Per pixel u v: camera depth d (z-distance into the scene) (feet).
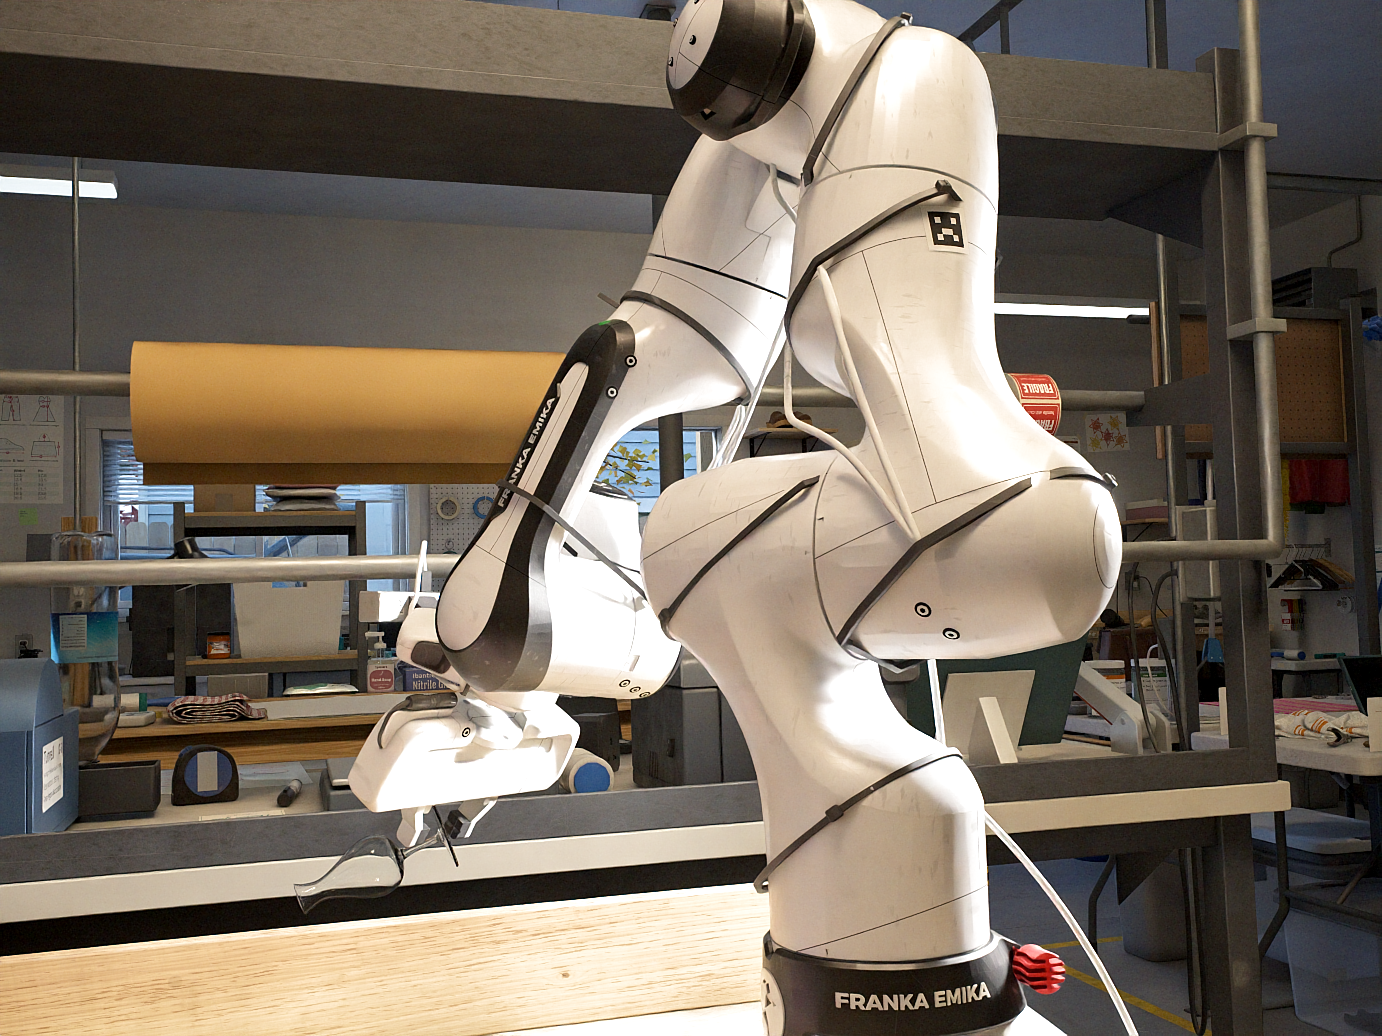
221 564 3.895
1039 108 4.961
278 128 4.622
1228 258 5.143
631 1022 3.455
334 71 4.225
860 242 2.299
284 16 4.203
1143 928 13.565
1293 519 24.165
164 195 20.715
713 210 2.950
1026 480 2.029
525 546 2.886
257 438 4.561
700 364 2.964
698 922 3.563
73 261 12.339
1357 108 18.480
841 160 2.376
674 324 2.944
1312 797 22.323
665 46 4.558
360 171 5.093
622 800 4.342
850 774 2.136
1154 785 4.909
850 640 2.202
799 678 2.213
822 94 2.522
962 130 2.373
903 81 2.388
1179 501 12.087
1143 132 5.071
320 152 4.872
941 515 2.057
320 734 10.289
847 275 2.290
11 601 20.356
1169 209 5.532
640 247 23.538
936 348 2.208
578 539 2.938
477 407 4.728
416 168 5.075
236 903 4.095
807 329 2.337
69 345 20.806
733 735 4.774
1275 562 24.610
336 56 4.241
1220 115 5.172
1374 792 12.543
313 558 3.980
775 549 2.203
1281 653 22.575
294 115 4.505
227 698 10.274
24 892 3.823
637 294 3.008
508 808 4.236
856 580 2.131
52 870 3.858
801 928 2.163
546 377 4.820
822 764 2.154
